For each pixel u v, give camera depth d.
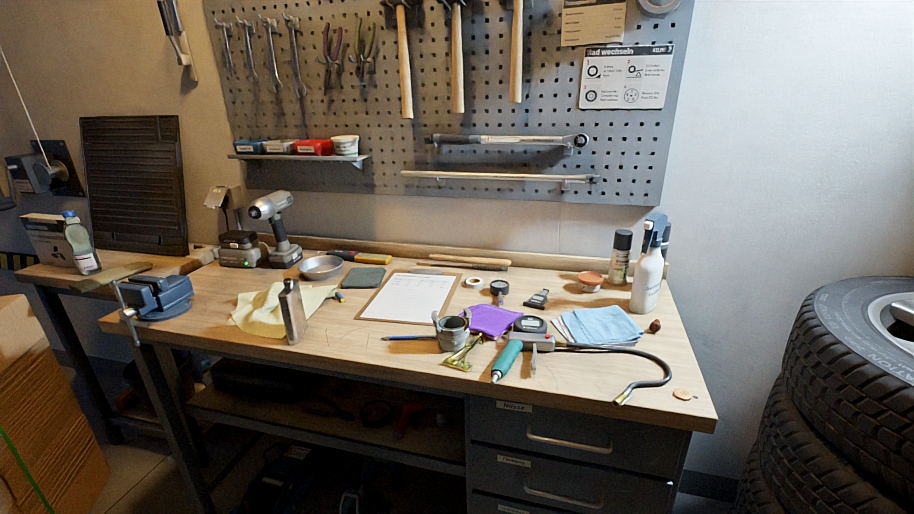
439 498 1.612
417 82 1.252
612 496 0.926
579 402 0.829
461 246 1.443
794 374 0.947
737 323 1.287
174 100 1.529
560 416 0.878
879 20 0.936
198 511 1.504
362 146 1.382
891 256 1.107
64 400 1.553
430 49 1.206
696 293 1.286
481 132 1.258
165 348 1.552
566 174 1.239
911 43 0.936
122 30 1.473
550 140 1.187
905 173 1.030
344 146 1.308
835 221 1.111
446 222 1.422
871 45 0.956
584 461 0.928
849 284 1.040
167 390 1.313
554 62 1.132
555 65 1.135
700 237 1.219
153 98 1.550
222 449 1.865
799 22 0.974
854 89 0.994
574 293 1.210
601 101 1.137
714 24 1.018
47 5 1.517
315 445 1.706
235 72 1.368
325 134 1.402
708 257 1.235
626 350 0.941
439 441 1.199
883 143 1.019
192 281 1.372
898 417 0.724
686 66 1.067
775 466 1.002
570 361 0.925
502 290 1.195
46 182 1.741
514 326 1.006
